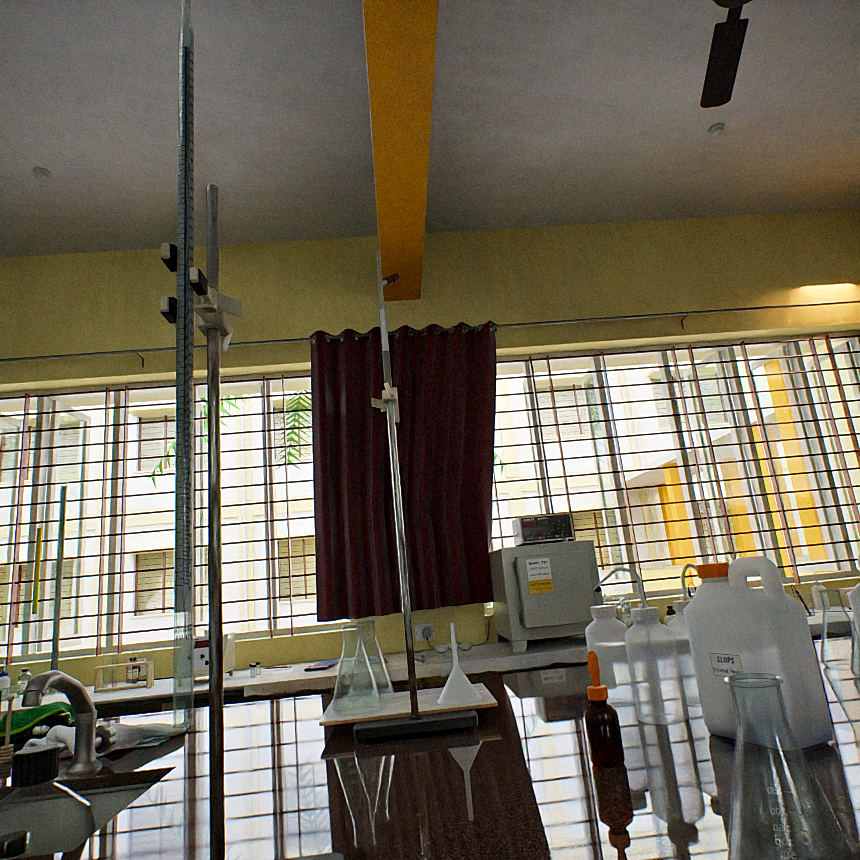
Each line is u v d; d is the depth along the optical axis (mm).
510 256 4228
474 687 1176
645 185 3945
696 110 3324
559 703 1098
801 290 4272
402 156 2723
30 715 1261
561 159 3615
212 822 491
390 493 3719
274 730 1106
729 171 3885
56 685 896
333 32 2648
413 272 3750
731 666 778
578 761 760
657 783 659
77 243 3970
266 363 3949
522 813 613
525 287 4174
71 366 3881
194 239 4051
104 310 3985
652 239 4316
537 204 4036
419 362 3925
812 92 3276
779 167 3895
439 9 2590
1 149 3120
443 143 3387
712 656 805
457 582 3516
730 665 779
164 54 2674
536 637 3059
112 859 599
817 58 3049
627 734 858
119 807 909
